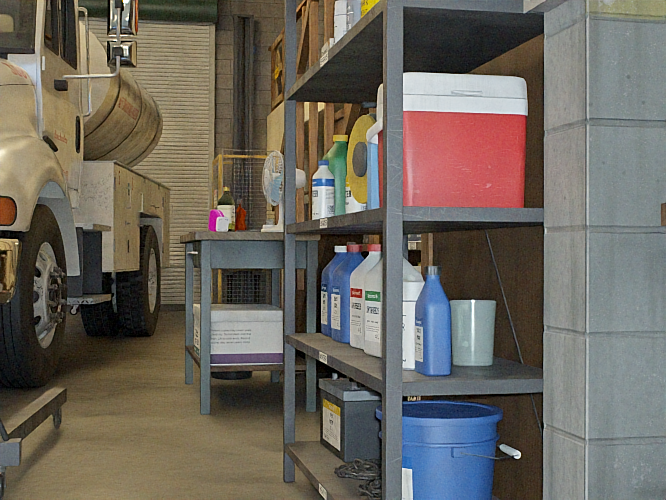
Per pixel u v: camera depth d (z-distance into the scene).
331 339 3.189
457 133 2.265
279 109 13.003
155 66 13.743
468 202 2.274
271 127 13.684
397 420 2.111
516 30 2.341
